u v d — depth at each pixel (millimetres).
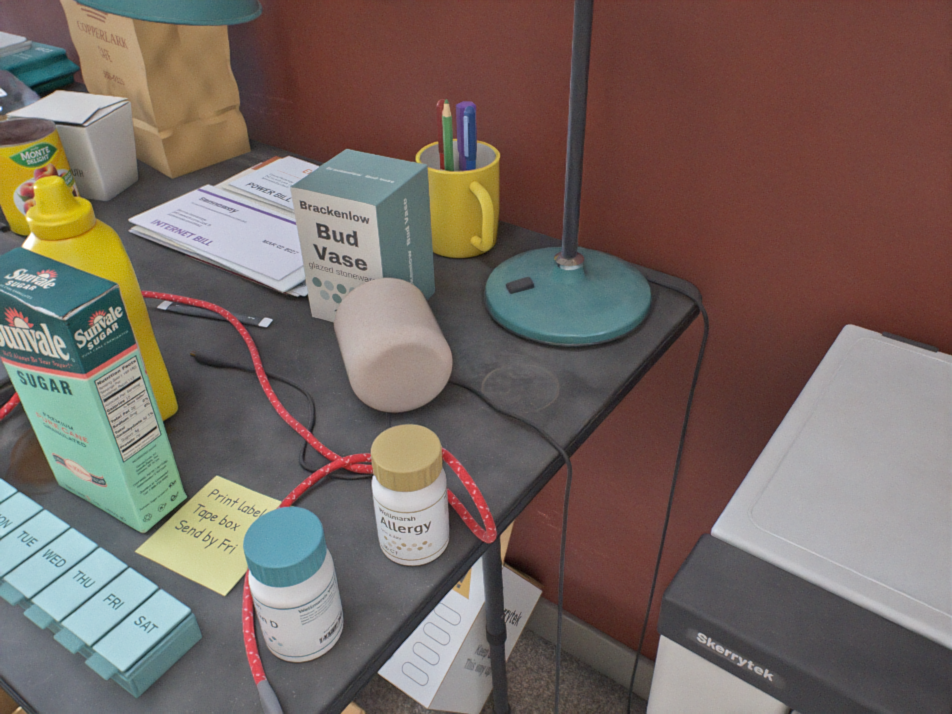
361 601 507
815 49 654
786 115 692
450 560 530
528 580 1199
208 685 465
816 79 664
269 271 790
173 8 489
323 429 633
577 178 685
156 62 925
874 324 738
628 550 1102
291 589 441
